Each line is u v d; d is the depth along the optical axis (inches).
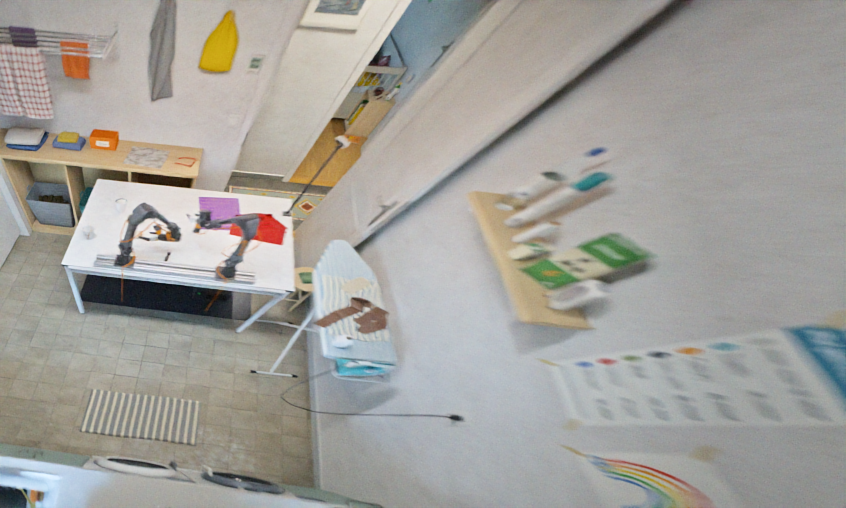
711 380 27.72
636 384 31.78
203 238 73.48
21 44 60.36
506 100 46.81
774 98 27.99
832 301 23.61
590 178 35.81
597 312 35.81
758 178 27.83
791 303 25.10
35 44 60.11
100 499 43.67
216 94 72.14
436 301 56.31
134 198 79.59
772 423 24.69
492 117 48.51
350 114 150.26
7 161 86.92
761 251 26.88
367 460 63.12
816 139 25.67
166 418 83.69
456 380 49.56
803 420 23.59
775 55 28.45
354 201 81.14
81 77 66.61
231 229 74.80
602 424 33.39
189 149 85.35
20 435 80.97
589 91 41.43
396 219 71.15
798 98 26.87
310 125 109.06
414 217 66.04
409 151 65.43
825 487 22.38
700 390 28.14
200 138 83.19
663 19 36.15
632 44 38.30
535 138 46.55
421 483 51.18
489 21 54.36
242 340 95.79
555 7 43.65
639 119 36.16
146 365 91.11
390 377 62.37
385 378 63.54
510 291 38.94
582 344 36.41
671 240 31.80
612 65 39.72
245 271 67.01
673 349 30.08
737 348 26.87
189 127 80.66
